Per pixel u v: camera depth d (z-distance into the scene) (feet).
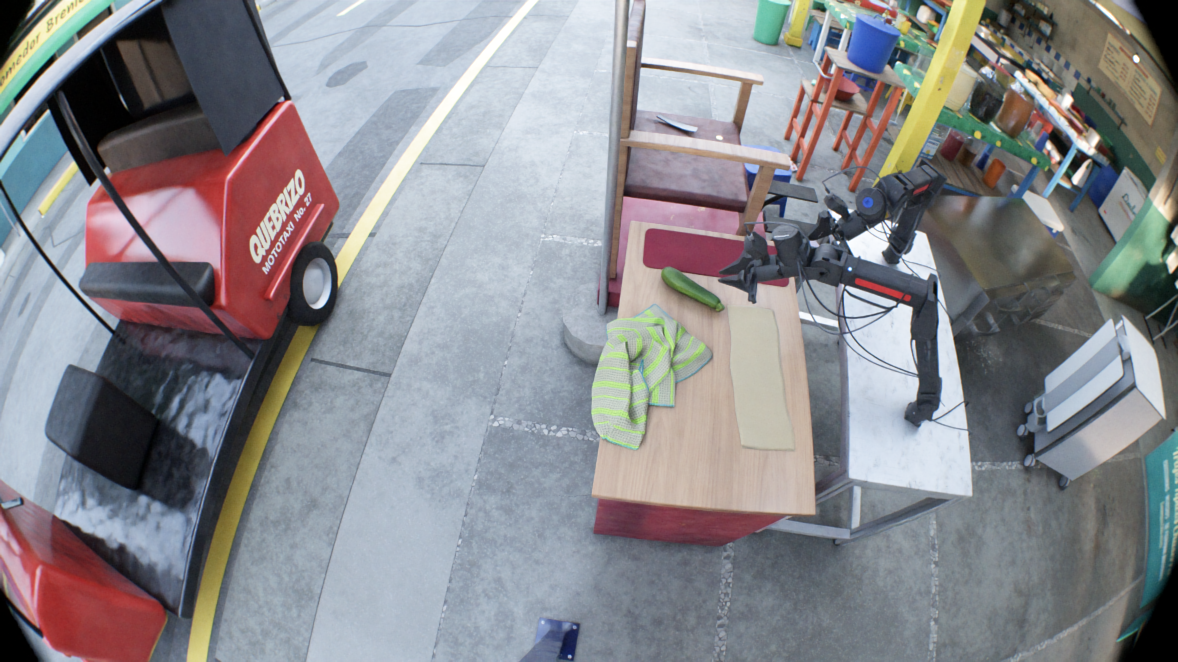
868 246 4.433
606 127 9.885
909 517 3.557
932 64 5.679
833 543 4.963
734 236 4.593
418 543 5.014
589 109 10.354
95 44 1.793
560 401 6.140
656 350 3.695
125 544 3.483
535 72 11.578
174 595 3.297
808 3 12.379
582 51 12.461
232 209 4.389
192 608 3.412
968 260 5.286
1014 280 5.117
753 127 10.142
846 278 2.778
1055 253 5.593
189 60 3.168
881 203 2.708
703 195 5.021
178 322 5.131
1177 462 3.034
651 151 5.469
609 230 4.959
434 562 4.894
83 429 3.106
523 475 5.556
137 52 3.928
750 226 5.053
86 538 3.333
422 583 4.737
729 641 4.367
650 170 5.241
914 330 2.623
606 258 5.337
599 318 6.269
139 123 4.226
